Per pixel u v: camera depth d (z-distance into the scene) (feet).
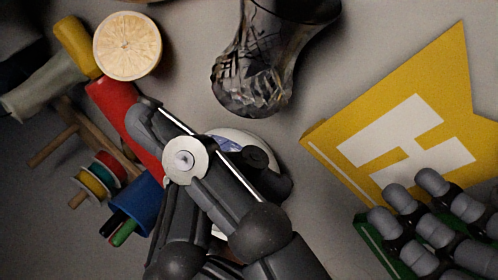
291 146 0.990
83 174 1.742
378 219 0.452
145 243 2.191
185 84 1.064
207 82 0.997
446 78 0.574
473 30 0.503
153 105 0.304
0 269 1.670
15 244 1.754
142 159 1.278
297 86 0.816
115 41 0.876
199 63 0.956
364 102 0.700
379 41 0.618
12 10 1.195
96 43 0.873
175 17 0.876
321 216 1.167
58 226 1.921
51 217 1.914
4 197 1.793
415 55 0.579
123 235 1.368
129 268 2.082
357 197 0.984
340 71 0.717
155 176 1.326
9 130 1.910
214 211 0.283
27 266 1.755
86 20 1.122
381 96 0.670
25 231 1.806
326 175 0.993
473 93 0.575
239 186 0.298
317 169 0.997
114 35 0.874
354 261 1.267
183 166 0.285
